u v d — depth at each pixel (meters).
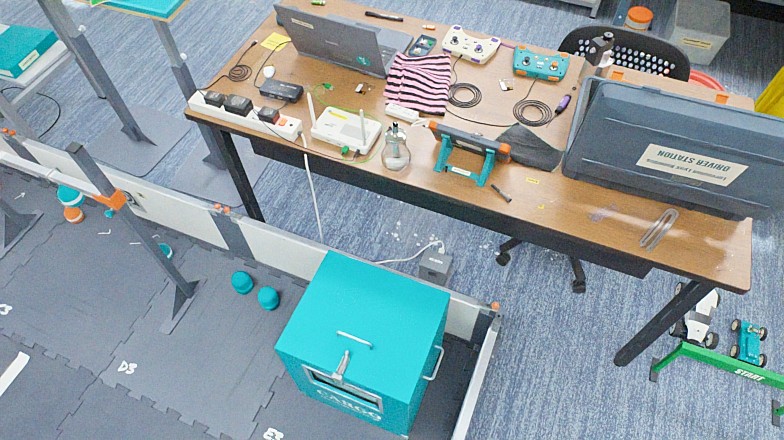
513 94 1.565
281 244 1.862
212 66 2.785
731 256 1.239
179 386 1.808
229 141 1.686
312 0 1.832
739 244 1.257
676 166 1.104
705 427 1.714
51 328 1.936
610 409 1.752
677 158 1.077
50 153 2.052
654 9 3.018
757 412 1.737
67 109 2.616
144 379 1.823
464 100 1.554
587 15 2.993
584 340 1.891
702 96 1.550
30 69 2.315
